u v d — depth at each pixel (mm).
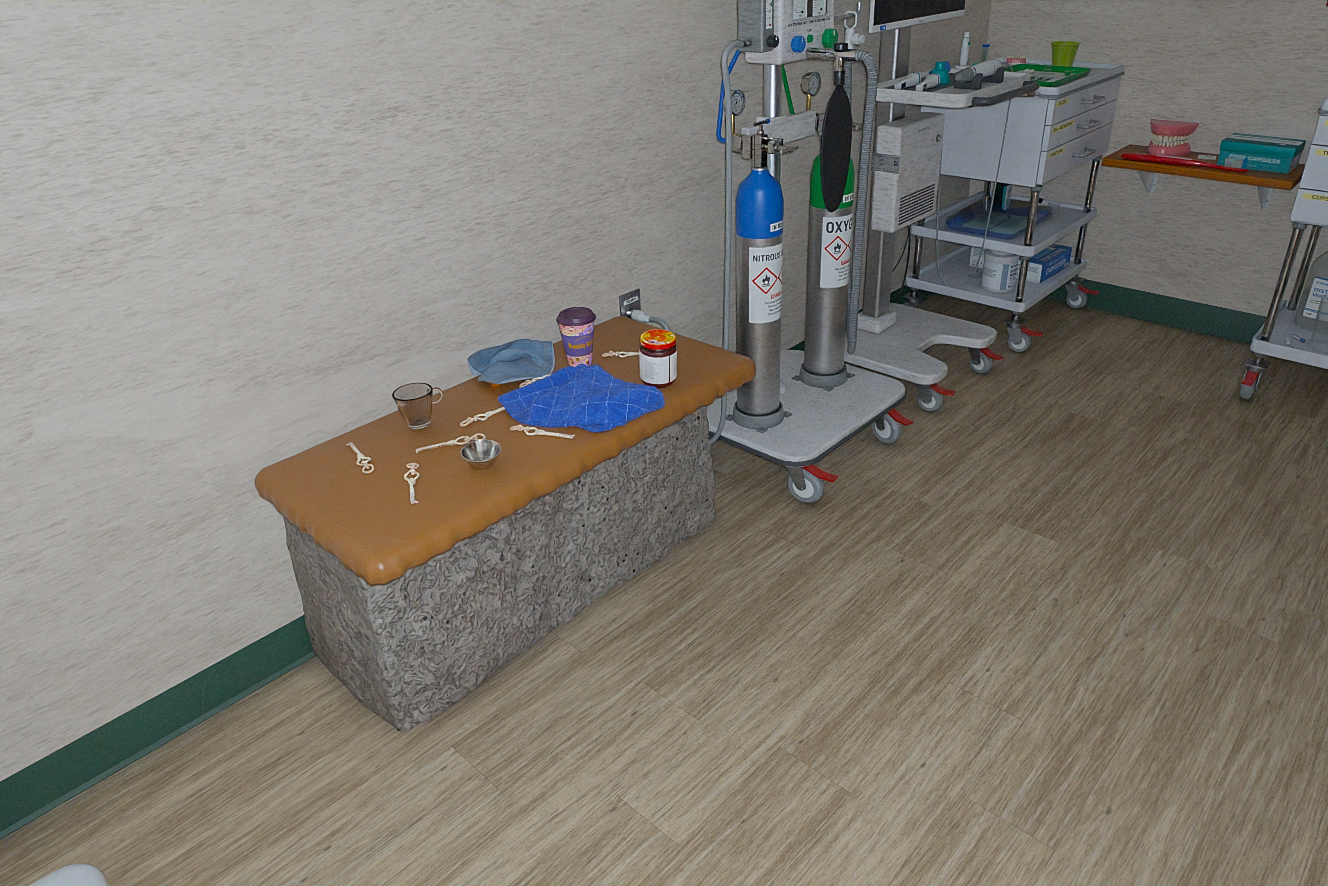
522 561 1772
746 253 2059
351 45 1520
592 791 1527
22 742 1485
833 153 1997
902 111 2515
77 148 1276
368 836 1470
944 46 2946
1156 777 1481
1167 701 1623
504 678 1775
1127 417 2541
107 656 1548
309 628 1816
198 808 1534
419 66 1624
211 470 1582
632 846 1429
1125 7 2798
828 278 2301
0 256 1249
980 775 1508
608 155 2027
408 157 1667
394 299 1744
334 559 1565
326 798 1541
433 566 1604
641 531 1998
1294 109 2590
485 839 1454
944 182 3248
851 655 1777
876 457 2428
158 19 1297
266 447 1646
